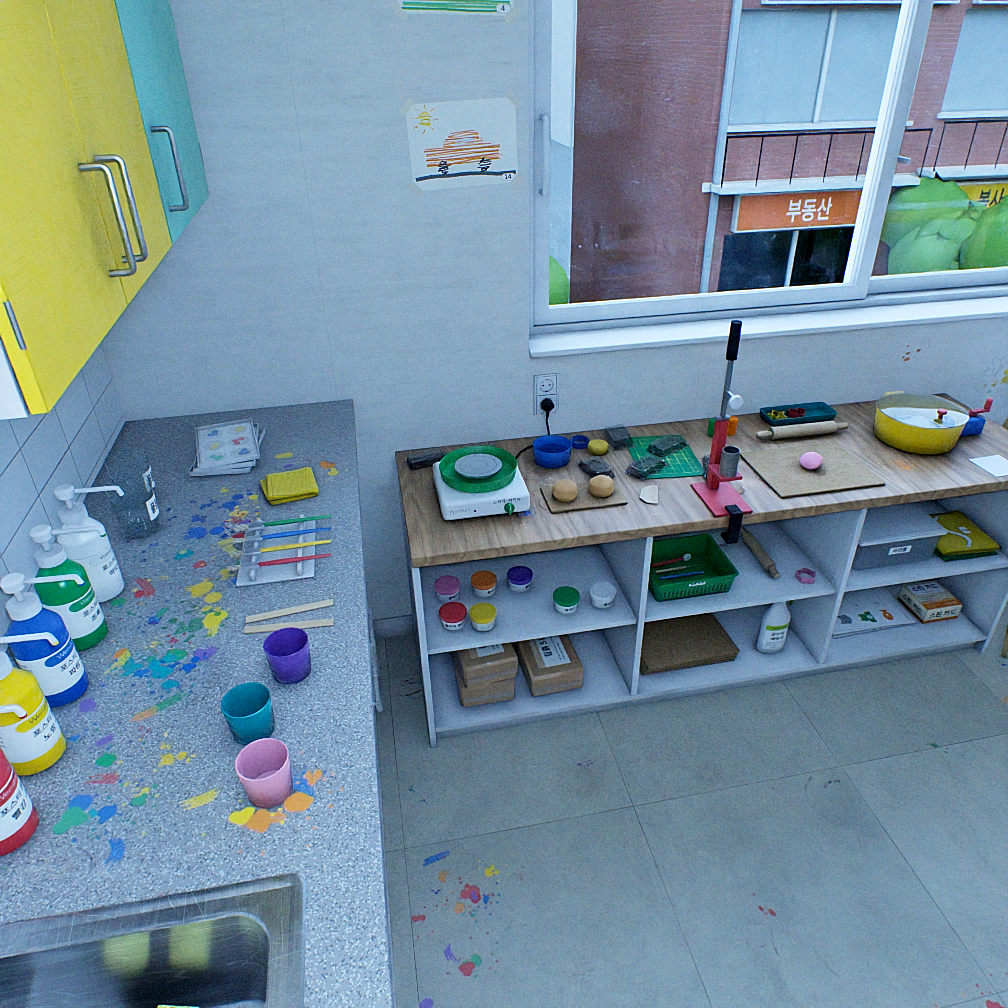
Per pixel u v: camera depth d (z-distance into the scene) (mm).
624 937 1691
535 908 1752
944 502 2506
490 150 1823
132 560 1451
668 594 2106
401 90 1720
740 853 1858
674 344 2169
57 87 859
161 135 1331
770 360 2282
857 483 1975
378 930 844
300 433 1896
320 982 798
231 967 904
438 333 2038
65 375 791
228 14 1583
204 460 1727
